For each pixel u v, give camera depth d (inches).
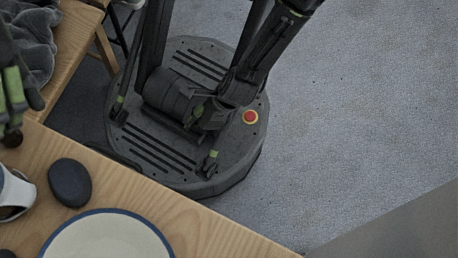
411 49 63.60
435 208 22.52
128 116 55.47
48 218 25.52
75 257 24.47
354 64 64.05
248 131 53.00
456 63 62.21
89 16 50.85
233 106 37.10
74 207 24.97
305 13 29.10
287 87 64.35
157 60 51.66
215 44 56.70
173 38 57.73
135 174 25.60
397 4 65.79
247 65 32.59
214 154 49.67
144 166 53.41
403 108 61.41
